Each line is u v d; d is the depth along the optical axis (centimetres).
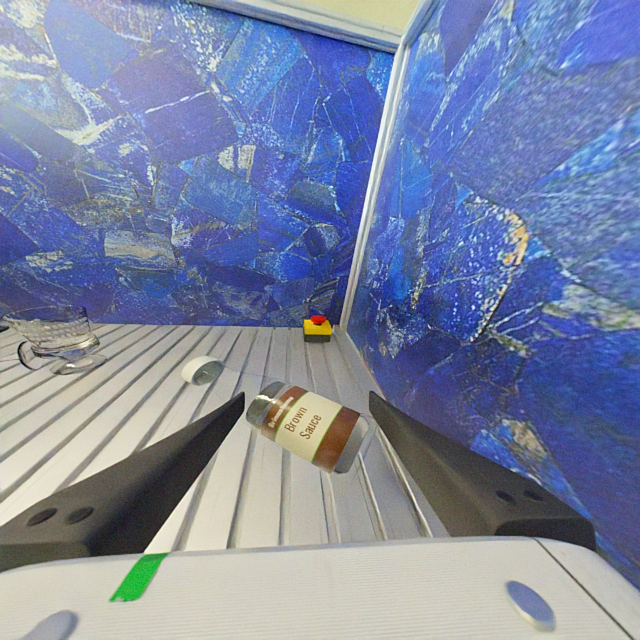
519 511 5.4
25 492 20.0
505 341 17.5
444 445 8.4
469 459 7.5
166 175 40.7
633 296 11.1
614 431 11.5
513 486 6.2
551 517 5.2
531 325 15.7
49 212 41.5
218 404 32.4
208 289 54.0
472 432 20.1
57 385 33.3
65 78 32.9
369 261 48.3
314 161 42.5
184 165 40.3
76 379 35.2
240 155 40.5
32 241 43.8
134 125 36.6
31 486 20.5
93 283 49.7
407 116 34.7
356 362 47.6
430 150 28.4
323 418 13.4
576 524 5.3
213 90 35.5
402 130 36.1
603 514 11.8
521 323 16.3
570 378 13.4
